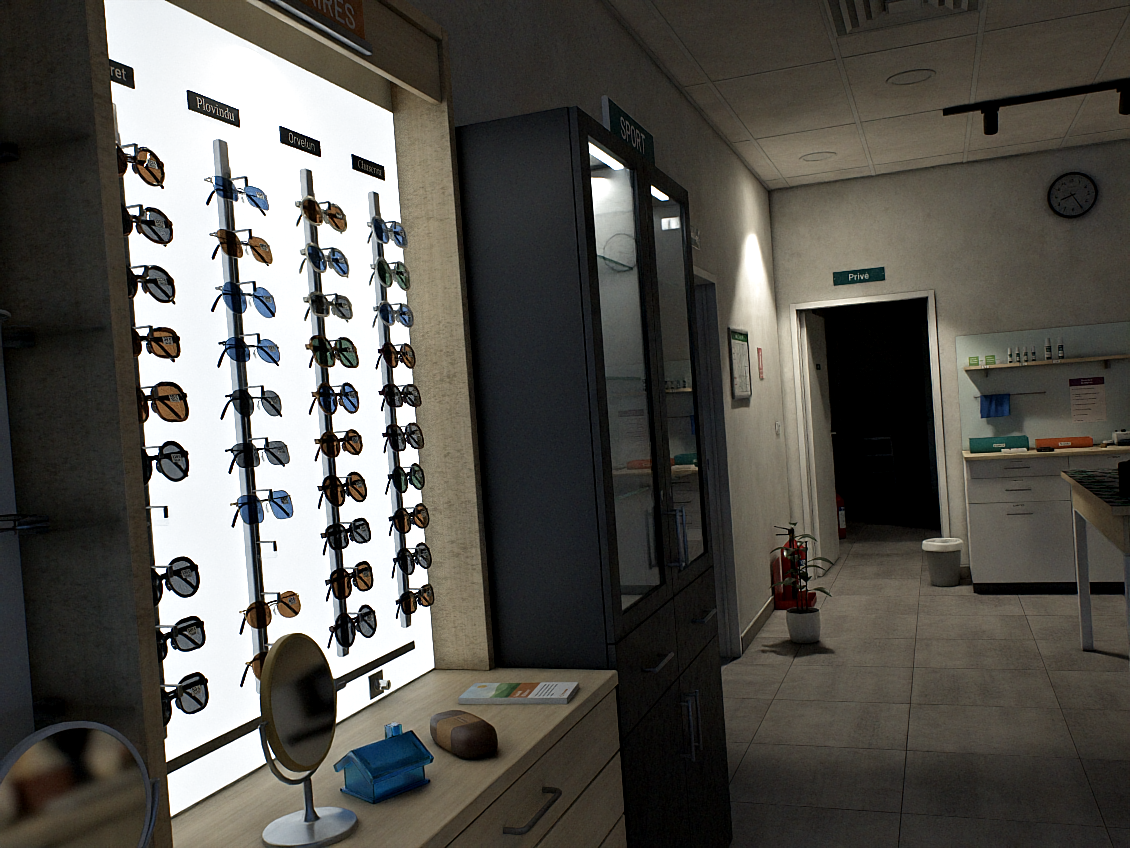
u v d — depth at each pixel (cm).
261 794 148.9
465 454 211.1
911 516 1060.7
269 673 126.8
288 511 162.8
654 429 244.2
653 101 436.7
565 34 332.0
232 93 163.8
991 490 643.0
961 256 697.6
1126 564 363.9
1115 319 666.9
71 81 115.2
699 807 262.7
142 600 116.6
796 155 638.8
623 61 395.8
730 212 592.7
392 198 210.9
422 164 211.5
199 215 154.6
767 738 406.9
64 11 115.1
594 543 206.0
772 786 356.6
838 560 819.6
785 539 717.4
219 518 154.7
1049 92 535.9
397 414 207.5
